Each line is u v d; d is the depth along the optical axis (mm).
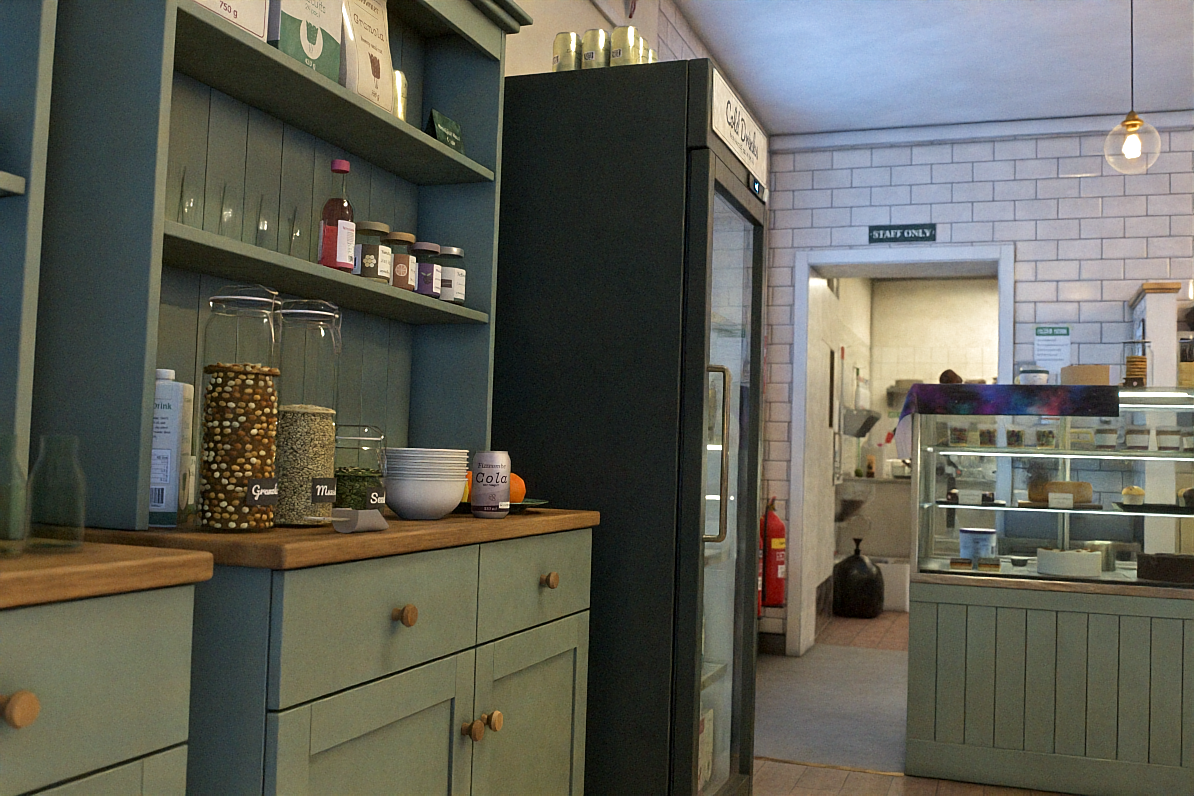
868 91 5206
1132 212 5374
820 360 6282
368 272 1954
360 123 1951
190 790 1322
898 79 5027
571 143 2418
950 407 3633
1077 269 5446
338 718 1404
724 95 2428
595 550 2344
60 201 1459
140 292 1404
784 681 5125
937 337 10232
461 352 2350
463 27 2198
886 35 4512
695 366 2298
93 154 1444
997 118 5537
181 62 1659
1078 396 3502
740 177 2602
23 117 1233
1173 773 3353
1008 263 5543
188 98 1725
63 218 1455
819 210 5898
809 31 4500
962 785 3524
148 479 1403
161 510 1467
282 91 1785
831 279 7918
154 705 1097
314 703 1355
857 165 5842
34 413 1453
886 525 8331
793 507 5838
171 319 1698
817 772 3632
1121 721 3415
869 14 4305
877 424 10370
